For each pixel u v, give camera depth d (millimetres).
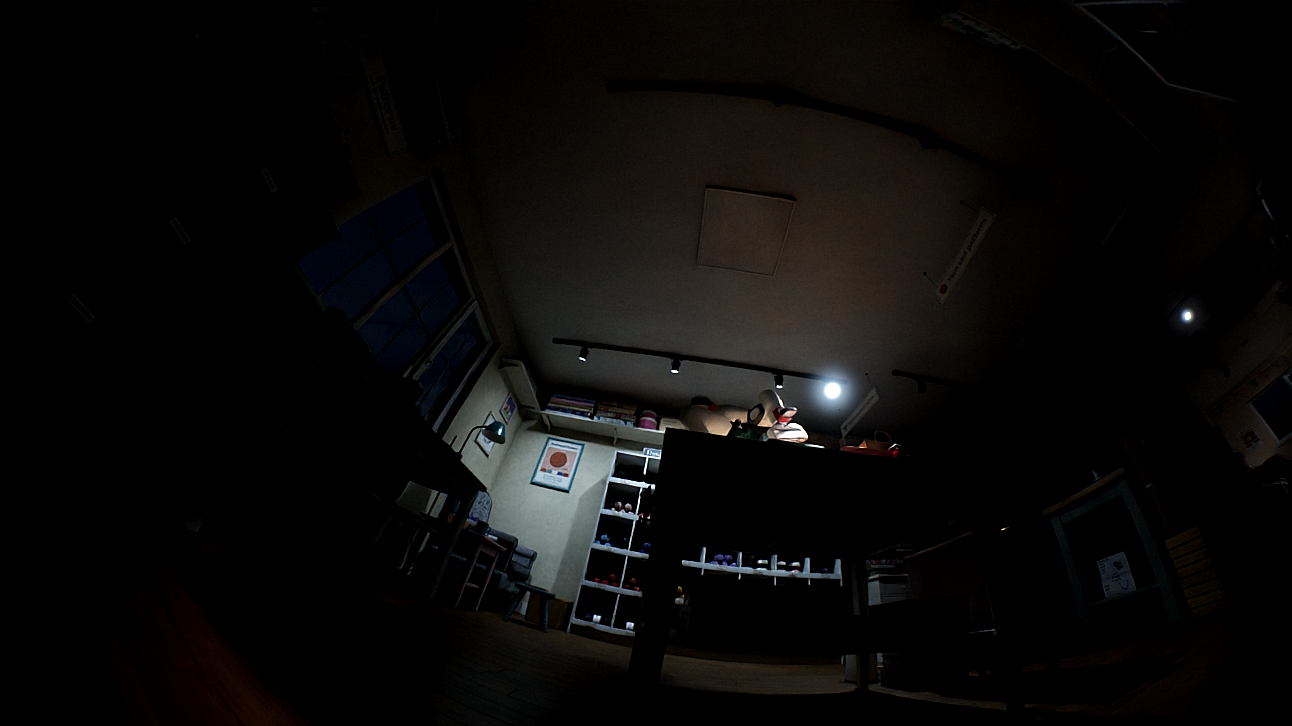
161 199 243
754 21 1000
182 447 561
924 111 1032
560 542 2746
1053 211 987
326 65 730
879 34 838
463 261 2287
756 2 920
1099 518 828
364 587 924
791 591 683
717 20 1041
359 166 1135
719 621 654
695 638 629
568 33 1205
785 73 1169
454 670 549
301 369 684
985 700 381
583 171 1878
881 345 2328
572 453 3382
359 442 1486
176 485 472
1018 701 266
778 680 1142
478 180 2020
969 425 2697
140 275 243
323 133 811
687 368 3120
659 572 658
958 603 583
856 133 1284
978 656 680
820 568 2263
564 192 2017
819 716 574
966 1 386
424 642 658
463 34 1209
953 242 1500
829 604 648
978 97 824
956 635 503
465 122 1489
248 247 486
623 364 3278
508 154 1843
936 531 1344
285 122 448
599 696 674
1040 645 765
